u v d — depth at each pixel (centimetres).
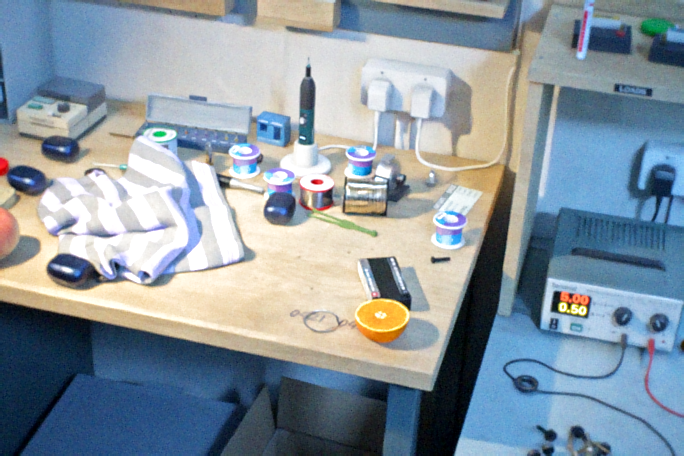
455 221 173.9
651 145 185.8
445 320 157.6
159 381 245.0
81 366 239.0
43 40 207.3
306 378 233.3
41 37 206.4
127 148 196.2
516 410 160.7
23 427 218.1
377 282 160.9
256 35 198.2
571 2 176.8
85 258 161.4
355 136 202.7
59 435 211.6
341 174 191.4
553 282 171.0
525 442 155.2
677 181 185.6
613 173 192.6
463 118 195.2
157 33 203.4
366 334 150.9
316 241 173.4
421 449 234.2
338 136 203.6
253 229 175.6
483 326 215.1
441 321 157.4
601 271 172.9
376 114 192.1
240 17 197.4
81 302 158.3
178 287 161.8
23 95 203.9
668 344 171.4
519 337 175.1
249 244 172.0
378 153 198.3
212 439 212.3
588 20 156.7
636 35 168.2
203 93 206.9
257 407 210.8
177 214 169.6
